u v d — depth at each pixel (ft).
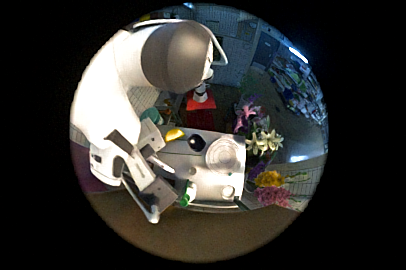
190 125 5.018
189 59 0.165
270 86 7.037
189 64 0.178
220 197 1.333
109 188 0.664
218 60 4.439
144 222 0.192
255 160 2.229
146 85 0.267
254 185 1.813
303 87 2.856
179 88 0.258
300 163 0.990
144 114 2.686
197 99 2.873
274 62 6.035
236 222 0.291
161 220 0.262
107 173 0.165
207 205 1.134
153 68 0.167
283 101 5.992
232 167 1.449
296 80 3.444
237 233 0.184
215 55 4.103
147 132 0.468
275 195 0.901
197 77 0.237
